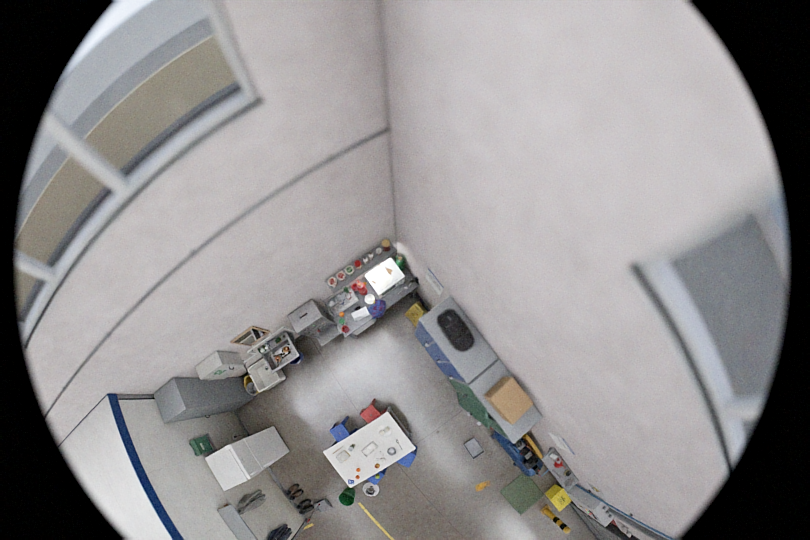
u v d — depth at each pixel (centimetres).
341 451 328.4
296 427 402.0
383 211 286.8
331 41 104.4
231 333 277.2
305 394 423.7
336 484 365.9
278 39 88.0
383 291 374.1
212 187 129.4
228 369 302.3
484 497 352.6
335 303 368.1
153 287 144.6
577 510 306.1
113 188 83.3
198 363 274.5
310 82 118.7
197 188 122.1
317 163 172.8
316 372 437.8
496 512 339.2
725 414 48.3
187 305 187.0
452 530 329.8
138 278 128.7
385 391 427.1
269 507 289.5
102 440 146.3
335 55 112.9
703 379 60.0
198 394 280.3
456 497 355.5
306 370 438.7
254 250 199.9
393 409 416.2
